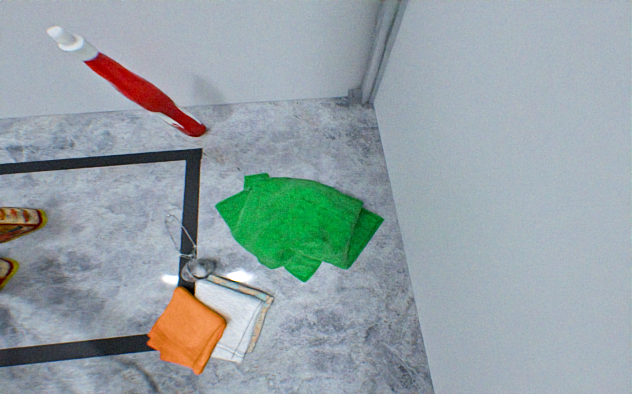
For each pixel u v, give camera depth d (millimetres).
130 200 400
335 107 464
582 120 103
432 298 289
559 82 111
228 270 366
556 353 129
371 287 360
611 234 97
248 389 319
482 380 202
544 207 126
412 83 274
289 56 353
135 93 300
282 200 336
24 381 319
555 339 128
